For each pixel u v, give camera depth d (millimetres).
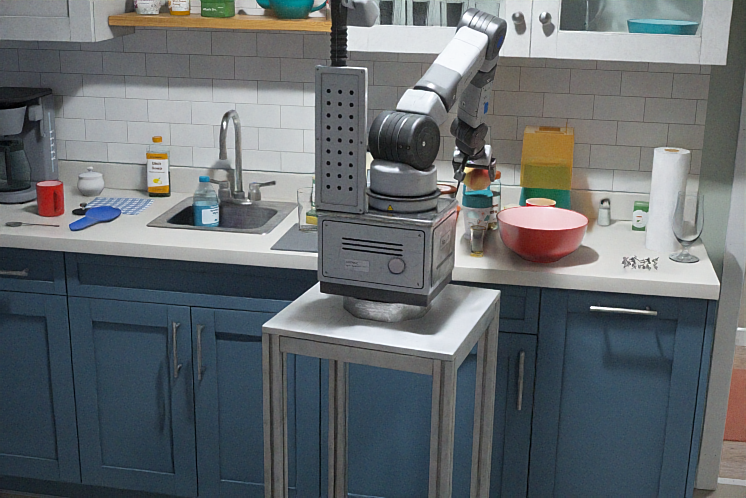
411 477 2990
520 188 3255
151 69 3396
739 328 4659
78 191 3473
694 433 2784
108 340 3050
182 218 3264
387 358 2119
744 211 3160
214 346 2981
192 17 3140
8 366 3142
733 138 3120
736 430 3845
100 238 2945
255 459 3071
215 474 3102
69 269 2999
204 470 3106
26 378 3142
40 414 3169
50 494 3317
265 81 3336
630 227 3145
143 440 3126
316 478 3041
